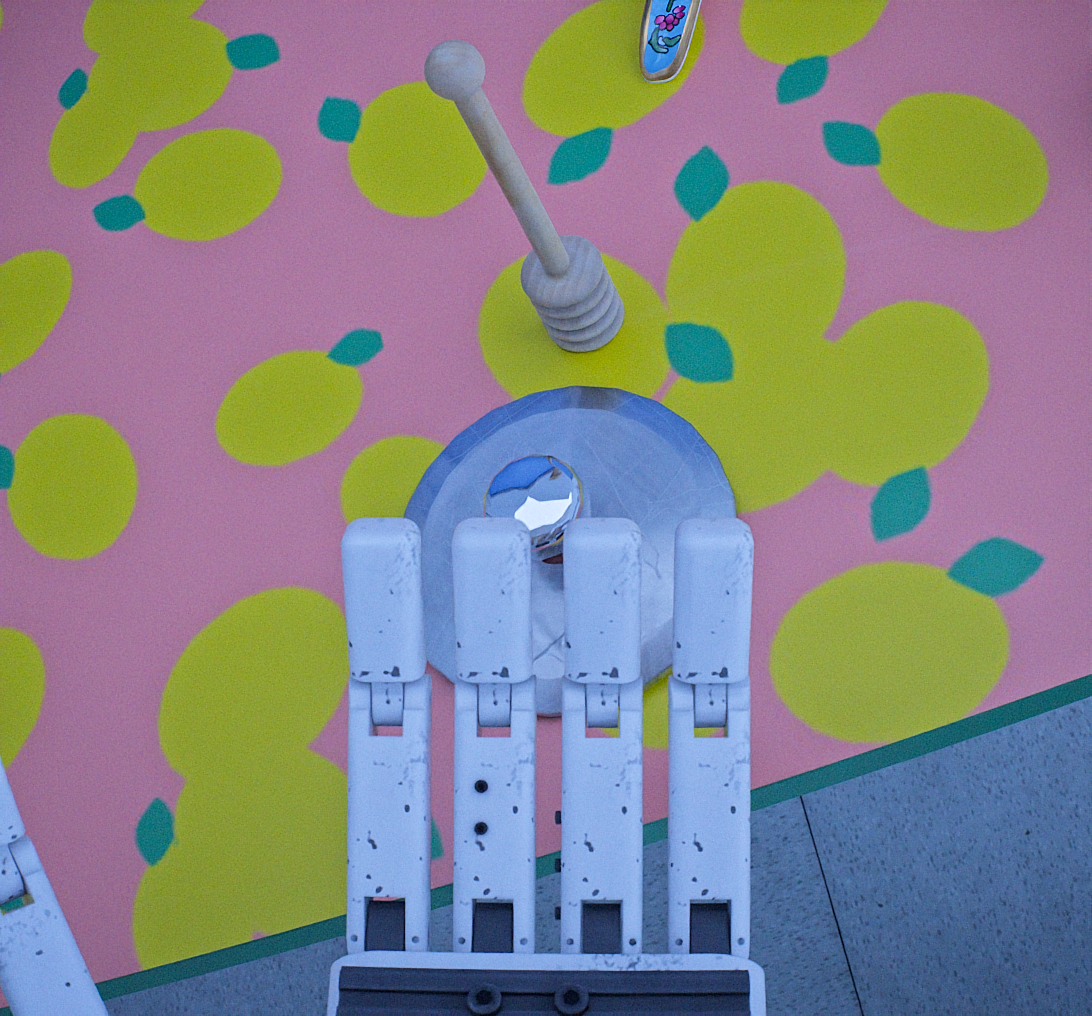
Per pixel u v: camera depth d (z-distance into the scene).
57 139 0.494
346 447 0.416
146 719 0.400
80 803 0.396
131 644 0.410
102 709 0.405
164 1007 1.164
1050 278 0.380
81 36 0.511
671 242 0.413
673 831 0.296
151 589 0.415
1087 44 0.404
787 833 1.093
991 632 0.351
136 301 0.456
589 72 0.444
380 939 0.294
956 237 0.392
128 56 0.500
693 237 0.412
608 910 0.297
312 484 0.414
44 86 0.506
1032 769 1.062
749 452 0.384
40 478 0.440
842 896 1.065
